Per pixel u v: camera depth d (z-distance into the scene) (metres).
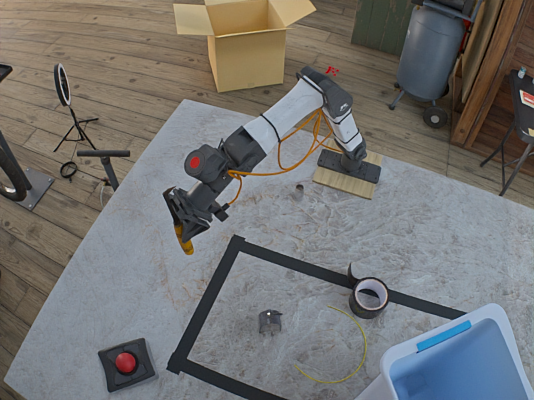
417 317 0.982
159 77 2.826
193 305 0.999
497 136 2.358
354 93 2.749
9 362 1.573
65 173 2.284
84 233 2.040
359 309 0.955
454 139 2.443
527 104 1.649
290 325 0.974
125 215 1.155
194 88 2.743
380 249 1.104
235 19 2.751
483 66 1.960
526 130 1.532
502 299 1.000
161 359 0.910
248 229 1.137
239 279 1.046
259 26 2.848
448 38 2.061
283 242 1.114
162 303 0.999
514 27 1.683
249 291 1.027
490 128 2.341
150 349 0.920
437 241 1.119
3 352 1.599
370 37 3.020
